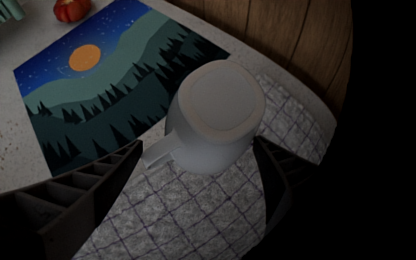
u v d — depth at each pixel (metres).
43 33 0.549
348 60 0.078
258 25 0.264
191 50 0.322
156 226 0.170
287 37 0.215
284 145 0.149
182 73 0.303
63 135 0.319
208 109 0.088
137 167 0.237
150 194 0.202
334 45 0.120
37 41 0.536
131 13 0.455
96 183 0.077
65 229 0.053
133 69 0.352
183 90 0.100
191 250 0.125
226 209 0.143
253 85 0.083
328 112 0.116
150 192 0.204
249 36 0.295
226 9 0.318
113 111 0.313
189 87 0.100
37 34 0.558
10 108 0.410
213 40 0.314
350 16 0.066
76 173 0.089
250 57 0.259
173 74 0.309
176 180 0.200
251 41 0.295
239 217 0.125
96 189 0.073
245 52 0.269
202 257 0.109
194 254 0.119
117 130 0.288
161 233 0.160
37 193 0.076
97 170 0.098
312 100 0.154
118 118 0.301
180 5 0.443
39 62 0.473
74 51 0.449
